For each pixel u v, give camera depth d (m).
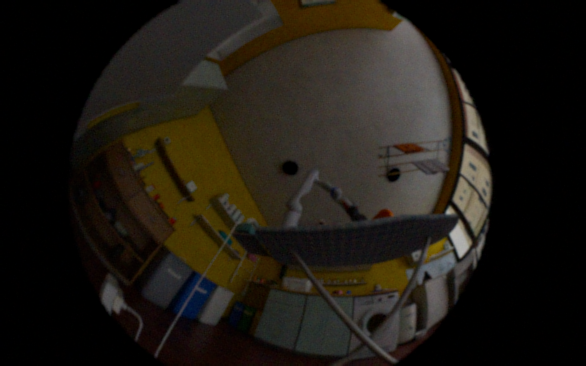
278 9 0.352
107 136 0.346
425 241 0.276
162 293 0.549
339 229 0.395
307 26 0.648
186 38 0.090
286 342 0.719
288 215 0.705
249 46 0.897
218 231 1.610
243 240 0.679
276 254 0.632
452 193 0.871
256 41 0.832
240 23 0.113
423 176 1.299
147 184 0.894
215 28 0.102
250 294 1.884
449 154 0.825
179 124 1.279
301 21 0.556
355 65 0.927
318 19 0.503
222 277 1.567
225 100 1.671
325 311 0.962
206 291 0.967
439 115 0.667
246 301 1.755
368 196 1.904
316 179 1.069
